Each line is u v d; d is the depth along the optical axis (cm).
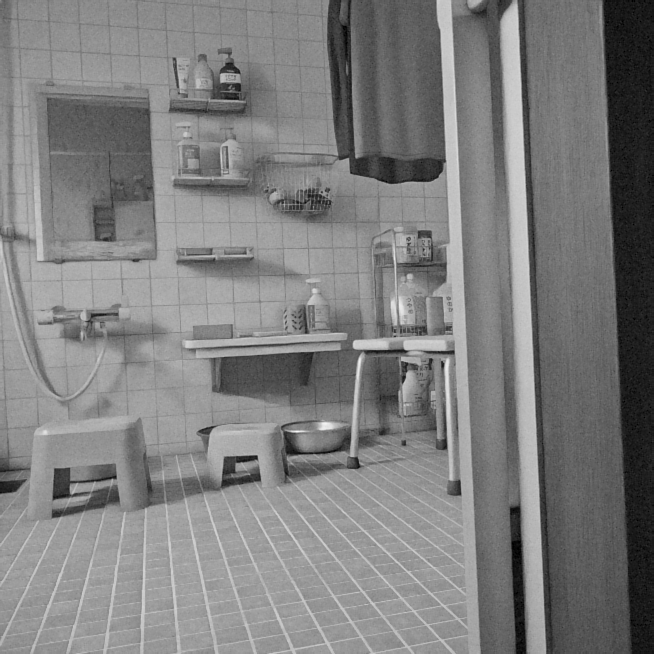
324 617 99.6
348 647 90.1
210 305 239.3
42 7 224.4
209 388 239.0
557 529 65.2
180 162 228.4
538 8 64.1
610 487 57.2
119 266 230.8
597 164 56.9
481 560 70.0
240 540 137.5
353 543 132.3
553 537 65.9
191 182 233.0
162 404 234.5
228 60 233.7
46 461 161.3
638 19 56.4
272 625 97.8
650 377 56.5
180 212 236.6
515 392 70.2
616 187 55.7
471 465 69.8
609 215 55.8
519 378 69.3
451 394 167.6
